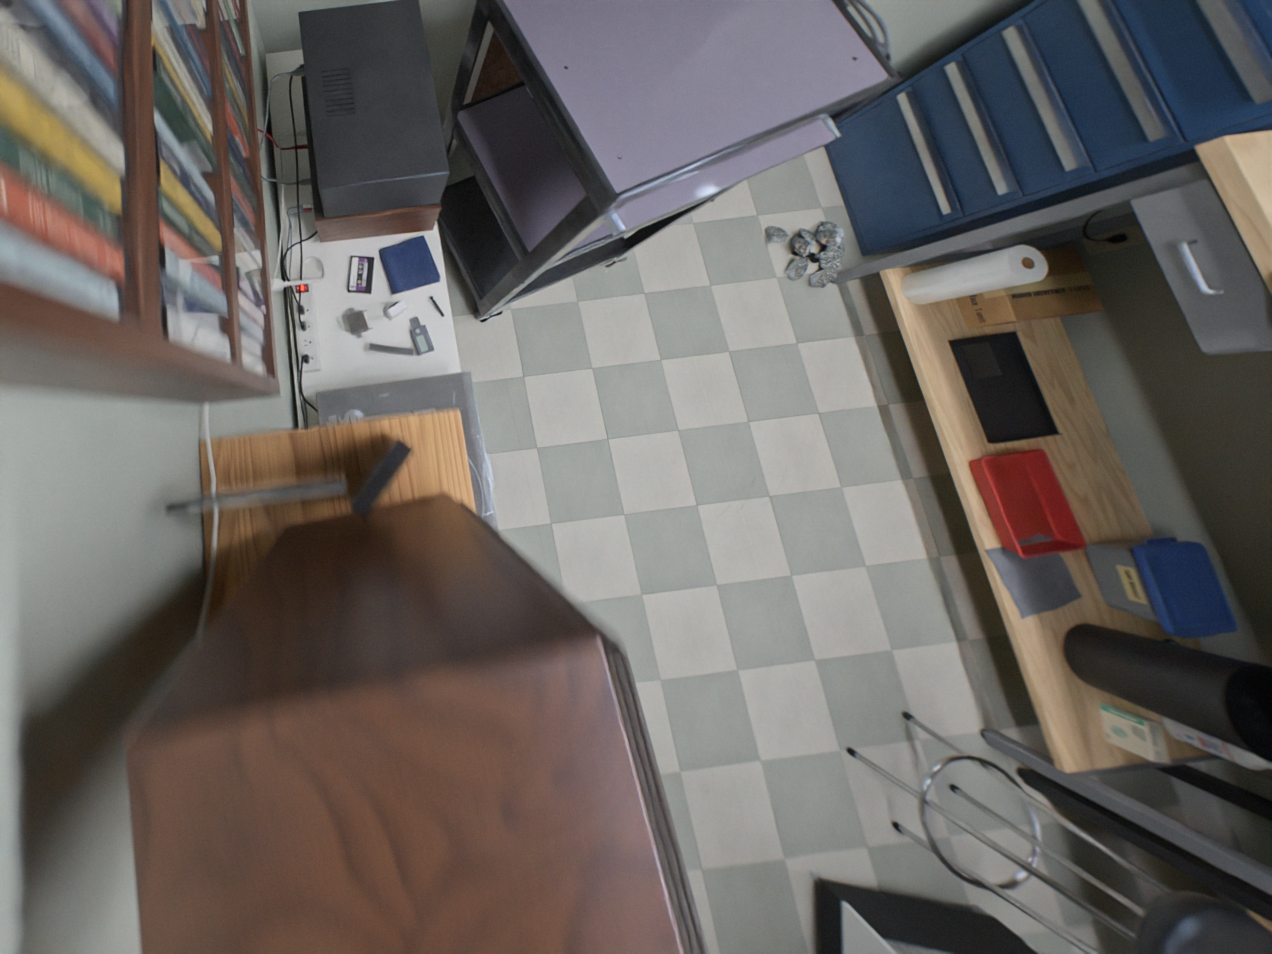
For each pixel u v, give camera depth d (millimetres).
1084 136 1271
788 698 1558
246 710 146
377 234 1062
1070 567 1444
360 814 139
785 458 1710
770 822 1490
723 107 819
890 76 825
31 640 213
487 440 1735
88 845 234
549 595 183
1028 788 1500
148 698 305
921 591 1617
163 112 286
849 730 1538
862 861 1468
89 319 153
